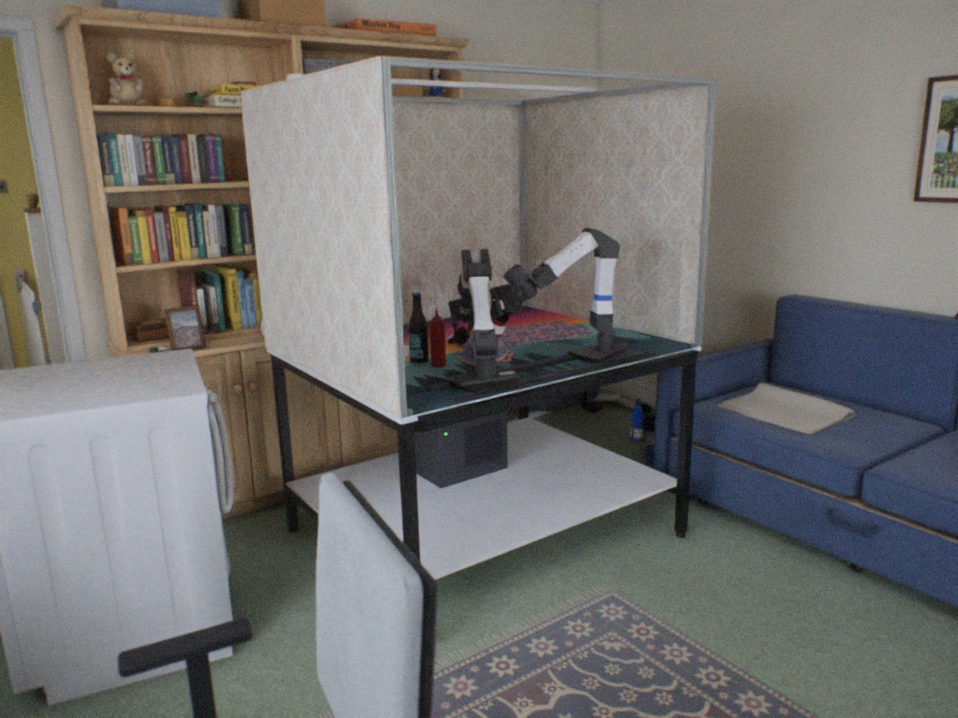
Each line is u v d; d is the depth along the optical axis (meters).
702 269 2.790
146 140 2.977
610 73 2.346
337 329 2.401
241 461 3.256
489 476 3.138
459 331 2.940
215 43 3.244
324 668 1.363
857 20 3.292
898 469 2.622
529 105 3.468
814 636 2.430
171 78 3.181
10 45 4.830
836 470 2.719
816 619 2.518
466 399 2.284
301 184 2.442
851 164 3.416
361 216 2.133
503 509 2.841
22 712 2.169
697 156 2.756
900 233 3.290
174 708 2.171
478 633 2.482
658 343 2.932
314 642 2.454
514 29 4.173
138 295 3.273
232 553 3.024
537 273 2.551
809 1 3.451
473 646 2.413
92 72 3.011
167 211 3.073
